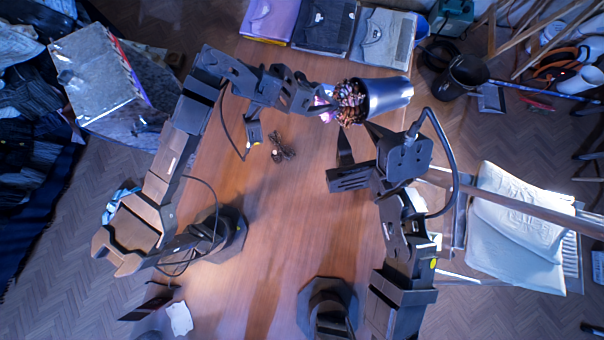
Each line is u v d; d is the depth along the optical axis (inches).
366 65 35.44
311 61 35.85
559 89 65.30
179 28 74.56
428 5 71.78
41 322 53.42
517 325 51.14
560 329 50.77
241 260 28.56
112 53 33.24
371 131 13.83
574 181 59.06
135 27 75.07
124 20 75.92
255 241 29.11
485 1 66.60
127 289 54.82
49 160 54.80
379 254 28.39
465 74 62.40
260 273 28.13
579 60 62.22
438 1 66.63
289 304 27.19
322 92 12.39
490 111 63.93
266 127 33.13
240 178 31.27
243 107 34.04
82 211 59.88
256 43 36.96
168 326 26.88
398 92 15.00
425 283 9.23
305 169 31.39
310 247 28.78
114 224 13.03
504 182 23.63
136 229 12.94
